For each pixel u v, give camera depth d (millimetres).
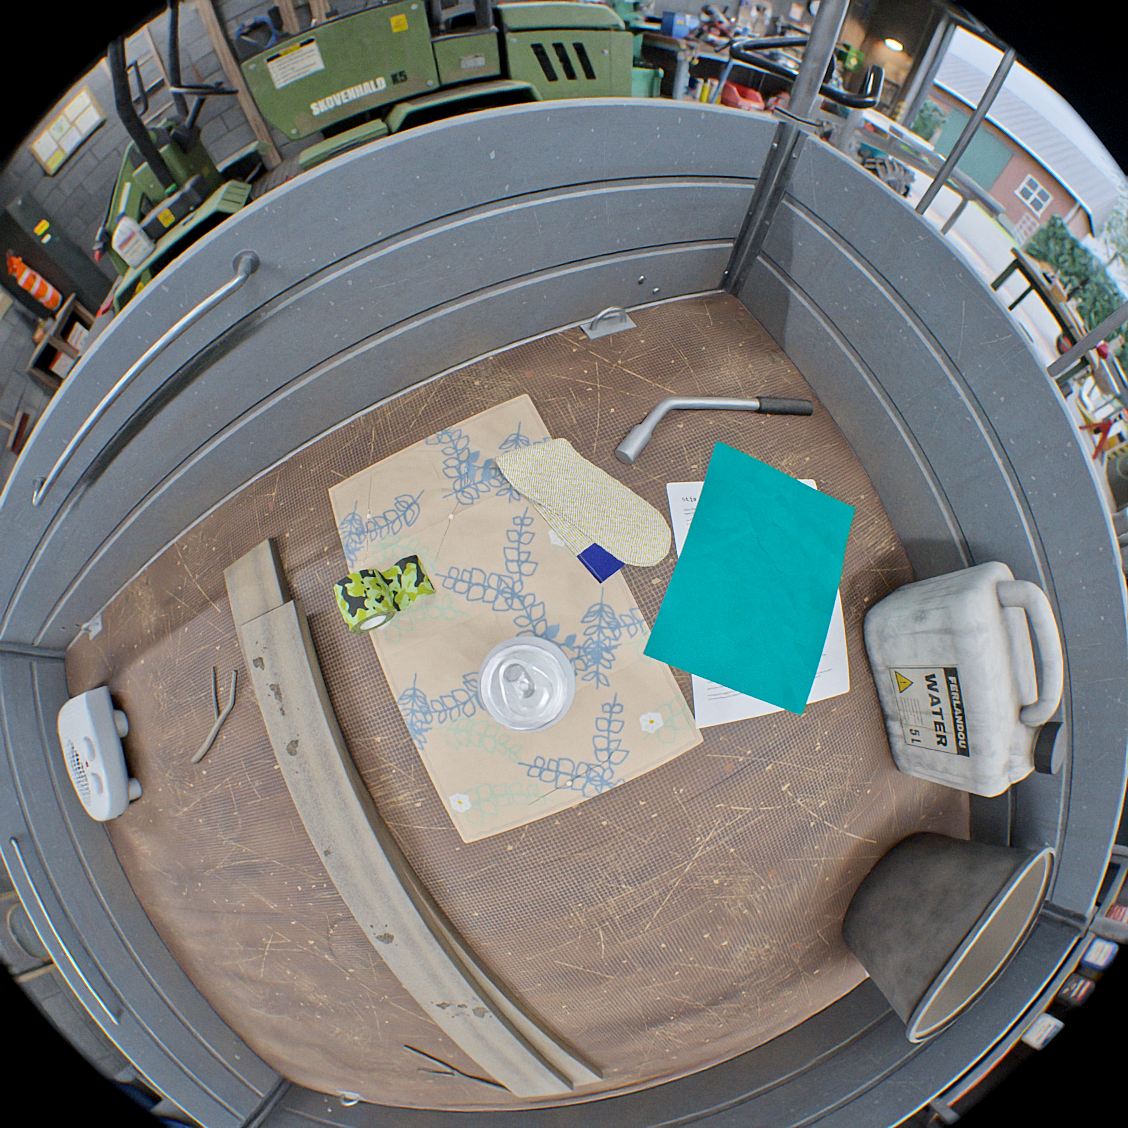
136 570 423
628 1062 251
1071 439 125
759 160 266
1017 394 173
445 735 383
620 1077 238
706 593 410
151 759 359
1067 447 132
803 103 165
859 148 1127
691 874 342
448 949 293
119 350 169
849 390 406
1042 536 190
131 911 231
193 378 263
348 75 438
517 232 317
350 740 381
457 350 454
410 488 442
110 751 300
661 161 264
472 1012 257
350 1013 271
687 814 360
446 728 385
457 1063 249
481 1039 242
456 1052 258
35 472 156
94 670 387
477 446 452
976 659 216
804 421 460
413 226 263
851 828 341
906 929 186
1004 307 142
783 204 313
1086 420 559
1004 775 175
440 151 197
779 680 388
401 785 371
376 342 379
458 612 410
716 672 392
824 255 315
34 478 158
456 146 197
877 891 276
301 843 348
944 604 259
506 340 476
